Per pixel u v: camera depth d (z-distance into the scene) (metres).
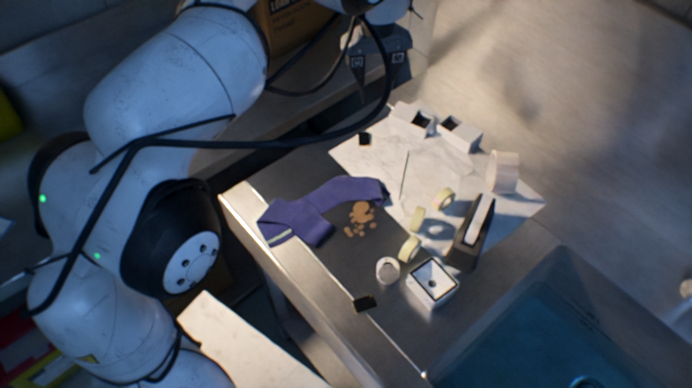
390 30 0.745
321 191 1.087
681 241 0.991
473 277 0.967
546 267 1.088
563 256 1.037
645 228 1.036
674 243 1.008
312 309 0.936
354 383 1.538
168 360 0.663
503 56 1.101
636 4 0.811
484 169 1.129
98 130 0.413
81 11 1.299
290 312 1.677
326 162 1.140
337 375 1.552
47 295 0.453
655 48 0.826
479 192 1.089
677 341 0.908
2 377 1.305
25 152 1.154
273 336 1.830
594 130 1.016
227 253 1.812
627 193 1.035
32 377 1.388
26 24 1.226
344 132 0.475
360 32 0.760
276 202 1.057
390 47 0.773
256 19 1.292
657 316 0.918
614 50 0.886
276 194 1.084
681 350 0.911
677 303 0.934
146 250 0.418
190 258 0.440
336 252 0.999
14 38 1.227
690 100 0.826
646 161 0.958
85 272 0.463
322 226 1.023
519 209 1.063
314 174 1.118
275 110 1.240
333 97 1.290
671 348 0.929
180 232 0.428
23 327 1.378
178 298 1.545
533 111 1.119
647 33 0.823
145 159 0.427
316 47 1.393
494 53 1.117
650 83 0.866
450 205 1.068
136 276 0.425
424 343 0.887
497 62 1.124
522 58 1.062
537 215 1.055
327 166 1.133
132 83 0.413
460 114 1.236
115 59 1.360
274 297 1.489
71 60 1.348
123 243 0.426
